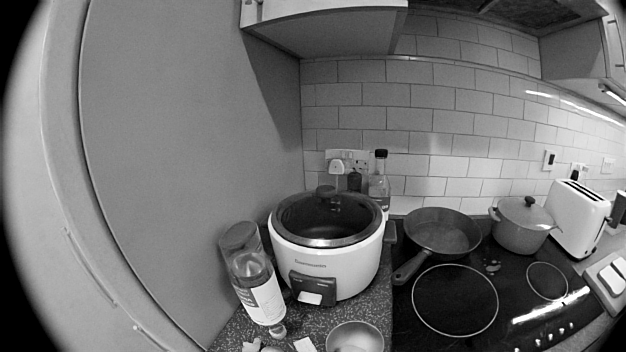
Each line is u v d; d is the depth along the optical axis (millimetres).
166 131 188
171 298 165
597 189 359
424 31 474
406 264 332
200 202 250
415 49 500
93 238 94
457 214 537
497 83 457
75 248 192
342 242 286
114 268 111
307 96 620
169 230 189
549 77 344
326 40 408
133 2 90
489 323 202
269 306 198
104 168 107
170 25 154
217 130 283
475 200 583
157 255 163
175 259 190
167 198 191
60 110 57
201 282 228
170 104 188
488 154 530
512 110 464
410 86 539
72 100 70
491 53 432
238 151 342
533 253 322
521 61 401
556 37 249
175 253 192
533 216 334
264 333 253
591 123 323
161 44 152
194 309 199
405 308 296
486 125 507
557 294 167
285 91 516
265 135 434
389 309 305
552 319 124
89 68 73
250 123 373
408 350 205
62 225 182
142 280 132
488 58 441
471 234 456
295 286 303
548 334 101
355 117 606
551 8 173
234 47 290
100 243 101
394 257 449
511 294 241
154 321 138
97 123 96
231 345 214
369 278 338
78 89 71
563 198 317
